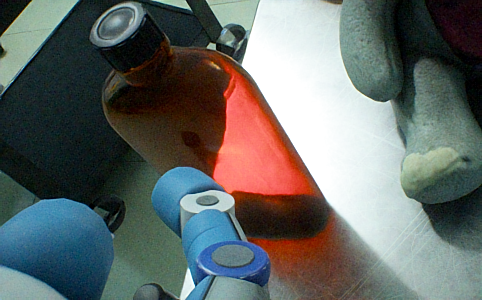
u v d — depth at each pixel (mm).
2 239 95
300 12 553
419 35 415
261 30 560
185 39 1643
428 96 399
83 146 1575
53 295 81
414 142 394
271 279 422
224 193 181
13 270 83
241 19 1896
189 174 189
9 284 78
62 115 1676
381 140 447
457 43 379
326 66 506
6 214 1840
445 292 371
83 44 1816
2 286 77
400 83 402
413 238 397
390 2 413
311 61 516
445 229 392
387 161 436
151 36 287
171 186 187
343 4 426
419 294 376
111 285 1545
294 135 481
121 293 1520
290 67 521
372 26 409
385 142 445
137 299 391
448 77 405
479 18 373
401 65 409
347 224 422
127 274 1544
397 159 433
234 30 1751
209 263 142
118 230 1634
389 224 409
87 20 1876
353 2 416
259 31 561
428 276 380
